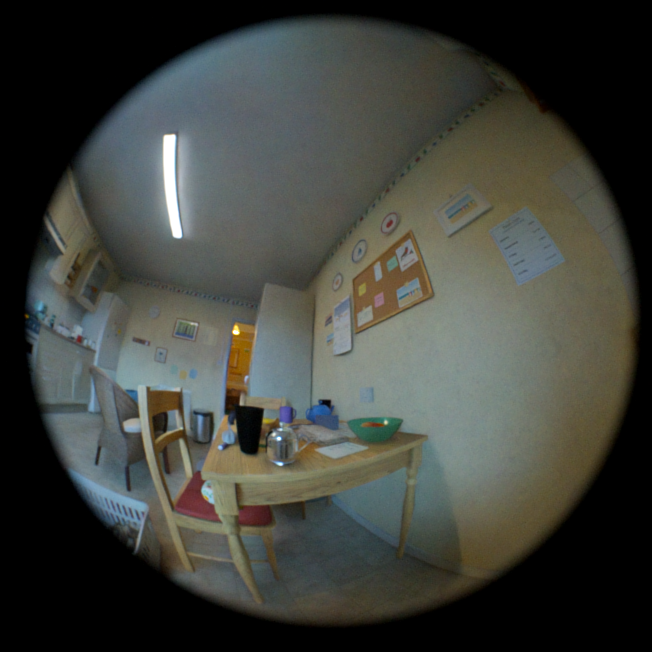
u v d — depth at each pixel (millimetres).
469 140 453
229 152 793
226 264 2038
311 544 435
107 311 1146
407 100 466
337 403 1212
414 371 722
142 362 1701
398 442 522
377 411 858
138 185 672
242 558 129
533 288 323
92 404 640
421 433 597
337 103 554
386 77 330
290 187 1183
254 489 274
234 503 222
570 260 186
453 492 361
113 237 1012
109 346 1189
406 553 299
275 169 1013
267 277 2371
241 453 373
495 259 455
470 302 543
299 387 1581
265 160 927
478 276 520
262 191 1186
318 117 652
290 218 1490
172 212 1077
